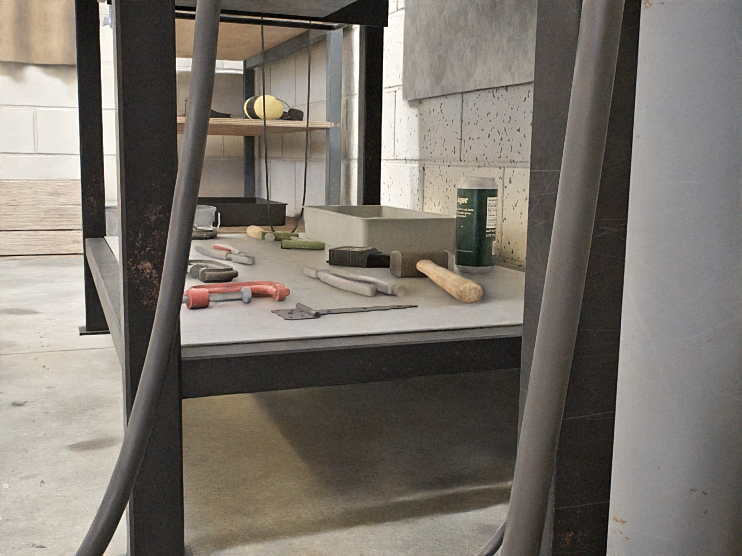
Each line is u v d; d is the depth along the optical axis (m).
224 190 3.789
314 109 2.916
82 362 1.598
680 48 0.514
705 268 0.526
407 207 2.175
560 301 0.246
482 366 0.873
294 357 0.794
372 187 2.052
